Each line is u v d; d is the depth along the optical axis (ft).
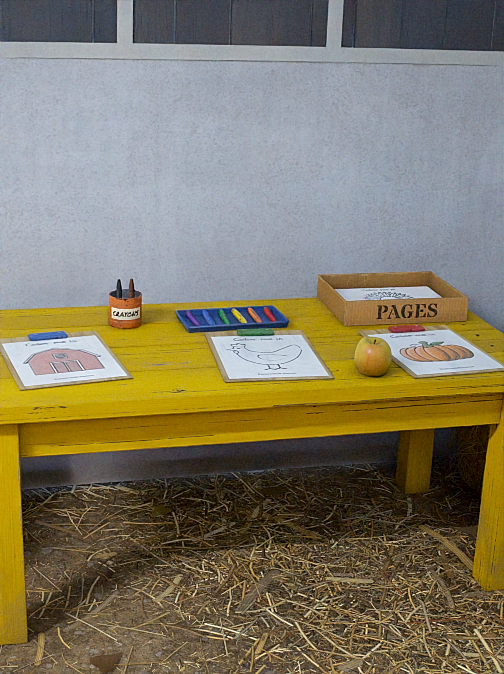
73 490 9.042
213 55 8.155
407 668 6.837
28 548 8.105
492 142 8.955
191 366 7.091
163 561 7.999
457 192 9.022
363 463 9.626
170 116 8.241
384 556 8.176
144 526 8.497
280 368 7.063
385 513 8.841
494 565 7.671
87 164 8.194
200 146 8.380
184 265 8.653
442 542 8.409
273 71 8.328
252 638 7.099
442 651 7.023
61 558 7.985
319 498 9.059
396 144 8.755
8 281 8.338
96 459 9.007
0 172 8.058
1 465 6.513
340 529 8.559
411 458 9.073
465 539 8.465
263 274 8.852
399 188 8.883
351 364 7.227
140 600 7.487
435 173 8.920
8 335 7.559
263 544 8.292
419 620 7.362
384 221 8.942
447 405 7.238
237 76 8.277
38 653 6.853
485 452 8.766
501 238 9.264
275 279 8.890
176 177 8.409
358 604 7.531
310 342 7.640
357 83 8.514
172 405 6.577
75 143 8.126
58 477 8.971
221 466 9.321
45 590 7.561
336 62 8.420
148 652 6.910
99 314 8.086
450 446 9.292
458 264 9.239
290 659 6.891
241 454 9.334
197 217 8.555
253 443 9.329
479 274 9.320
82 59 7.940
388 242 9.010
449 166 8.930
